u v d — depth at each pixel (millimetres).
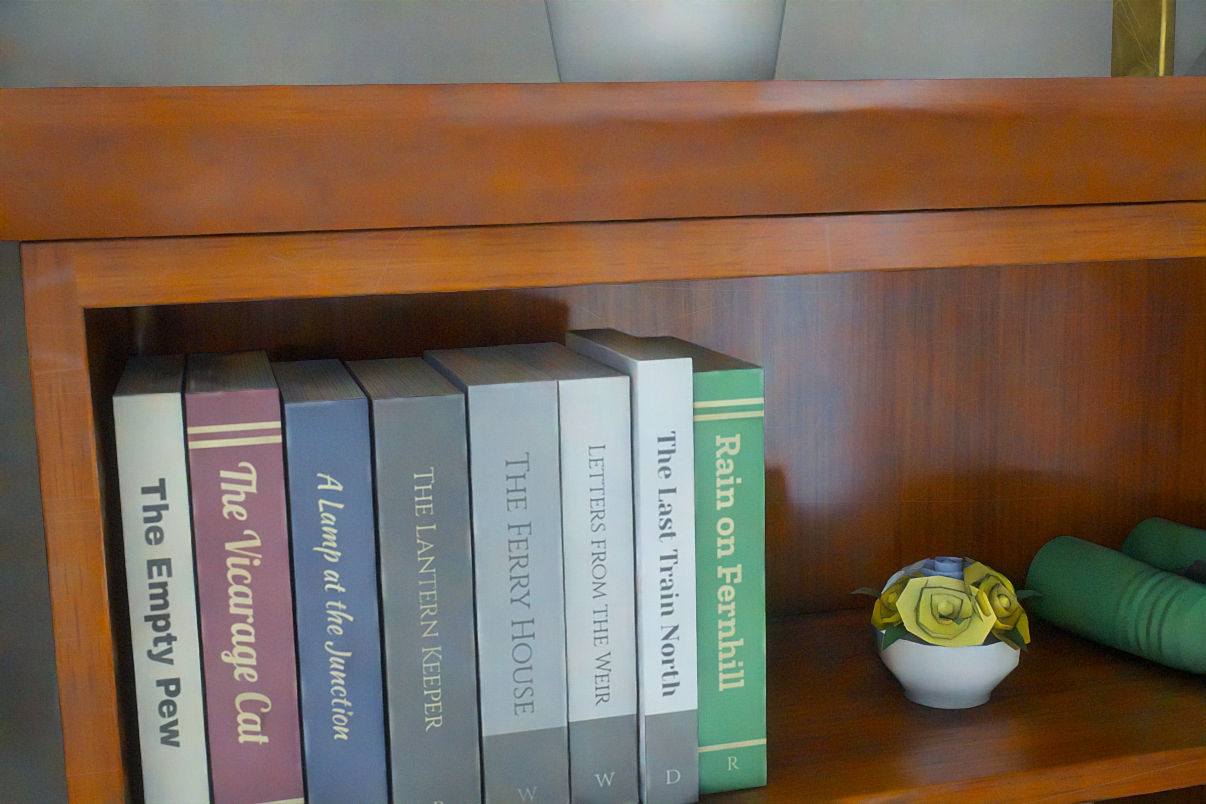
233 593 577
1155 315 935
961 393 906
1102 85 570
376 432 577
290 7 797
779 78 876
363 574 588
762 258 580
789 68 877
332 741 595
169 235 516
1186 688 757
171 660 572
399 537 586
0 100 468
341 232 536
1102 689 759
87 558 529
